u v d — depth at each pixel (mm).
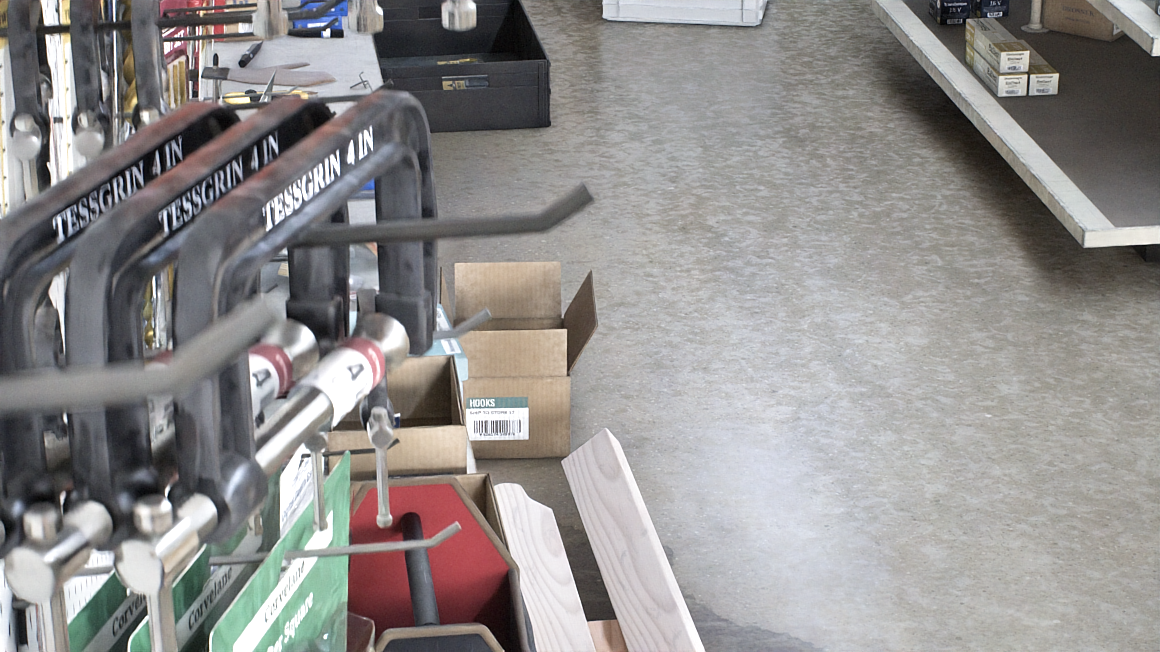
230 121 772
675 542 3831
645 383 4360
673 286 4760
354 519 2745
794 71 5977
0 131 1114
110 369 315
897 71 5977
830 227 5042
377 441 1003
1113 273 4820
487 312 1033
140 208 677
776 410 4260
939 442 4148
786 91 5838
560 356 4014
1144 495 3974
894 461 4084
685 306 4672
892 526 3879
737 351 4484
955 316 4629
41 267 678
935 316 4629
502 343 3993
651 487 3999
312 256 786
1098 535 3852
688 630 3353
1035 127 5140
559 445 4086
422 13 6080
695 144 5499
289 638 1261
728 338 4537
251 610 1194
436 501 2751
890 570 3752
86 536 664
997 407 4271
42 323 1013
